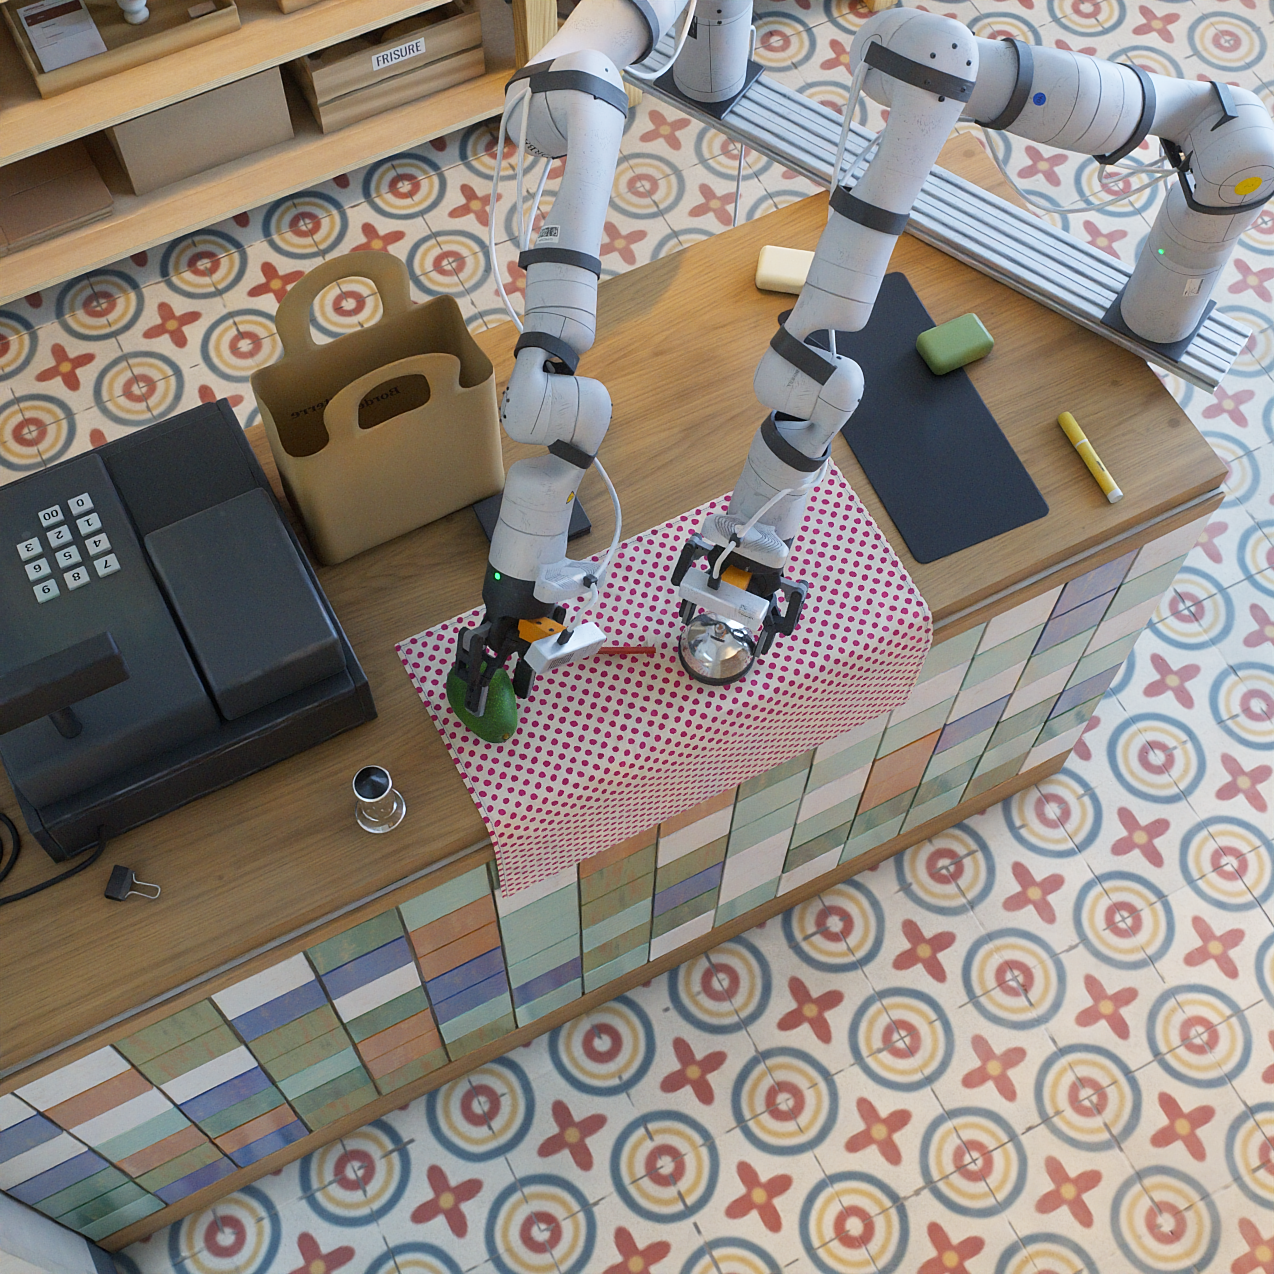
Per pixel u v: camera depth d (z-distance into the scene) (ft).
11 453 10.403
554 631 6.047
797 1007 9.068
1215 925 9.291
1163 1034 9.040
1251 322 10.953
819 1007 9.070
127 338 10.764
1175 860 9.441
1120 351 7.197
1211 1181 8.730
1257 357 10.841
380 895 6.290
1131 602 7.669
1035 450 6.988
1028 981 9.146
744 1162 8.732
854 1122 8.824
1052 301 7.248
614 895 7.583
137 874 6.182
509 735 6.296
